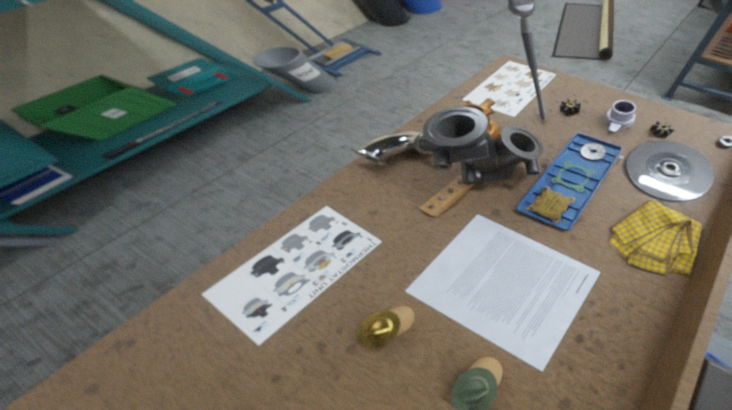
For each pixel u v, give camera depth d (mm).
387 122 1590
